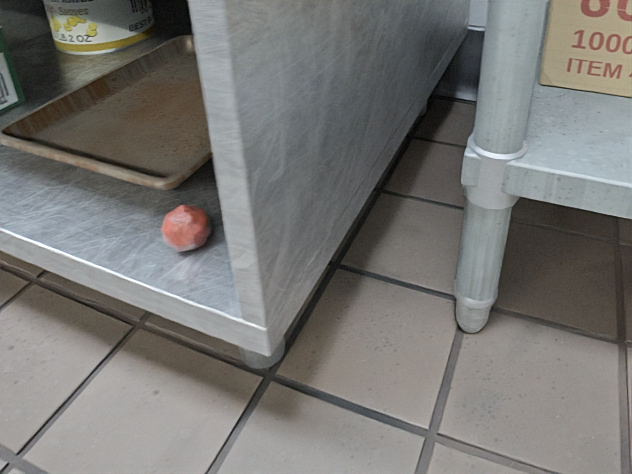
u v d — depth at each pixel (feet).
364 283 1.918
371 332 1.724
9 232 1.396
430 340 1.692
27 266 1.989
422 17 1.959
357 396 1.520
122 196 1.541
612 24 1.569
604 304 1.804
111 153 1.741
